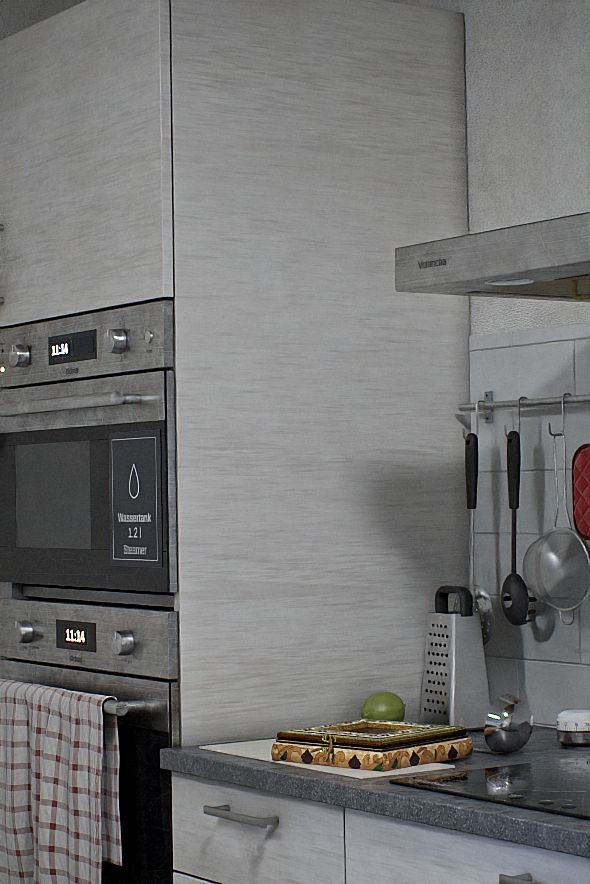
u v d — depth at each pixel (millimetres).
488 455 3270
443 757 2738
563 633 3115
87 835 3055
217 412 3032
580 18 3097
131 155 3069
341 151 3181
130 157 3072
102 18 3150
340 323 3168
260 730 3056
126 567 3077
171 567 2979
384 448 3209
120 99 3099
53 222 3289
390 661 3201
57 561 3272
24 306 3378
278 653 3079
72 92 3234
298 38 3141
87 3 3193
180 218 3007
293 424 3110
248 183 3078
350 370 3176
